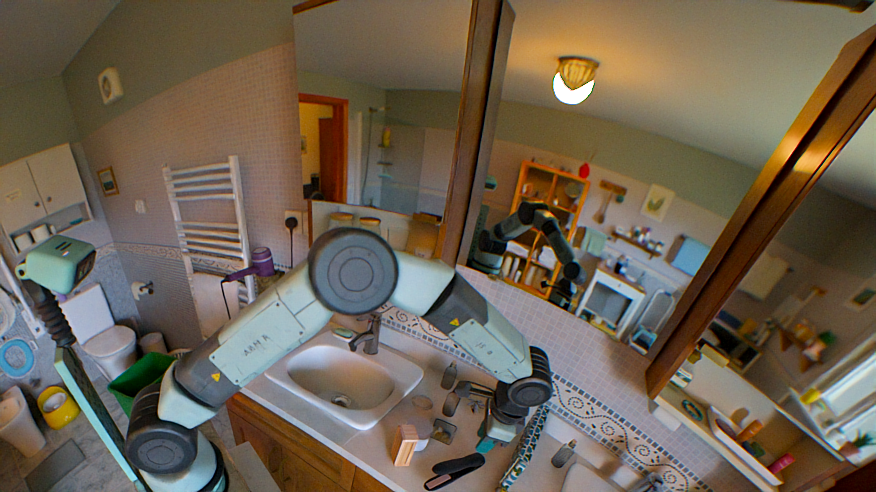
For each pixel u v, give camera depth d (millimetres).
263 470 928
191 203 1230
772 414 252
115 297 2325
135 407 482
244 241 1116
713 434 346
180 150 1006
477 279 706
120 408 2356
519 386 386
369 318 894
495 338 337
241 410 1171
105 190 1556
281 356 388
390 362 1000
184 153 1009
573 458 753
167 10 464
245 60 550
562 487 693
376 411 875
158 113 887
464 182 499
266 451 1256
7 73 666
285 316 347
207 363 394
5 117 907
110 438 535
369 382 1060
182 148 991
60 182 1334
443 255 637
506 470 689
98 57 732
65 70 868
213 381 413
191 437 476
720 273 226
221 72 618
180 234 1333
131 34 585
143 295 2265
